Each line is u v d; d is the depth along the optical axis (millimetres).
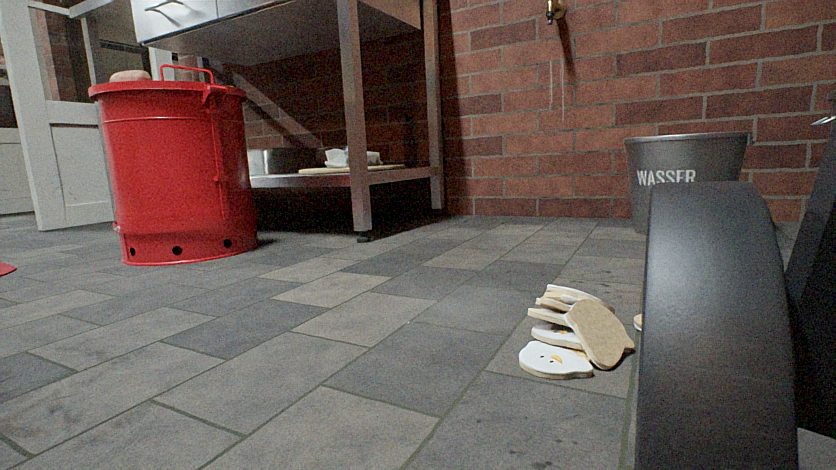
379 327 632
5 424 432
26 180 2972
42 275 1071
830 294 184
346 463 352
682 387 144
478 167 1693
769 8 1209
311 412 426
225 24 1435
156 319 714
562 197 1560
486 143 1662
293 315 700
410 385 467
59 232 1859
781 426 130
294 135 2117
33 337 661
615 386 444
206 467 355
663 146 1083
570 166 1530
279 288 856
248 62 1979
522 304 697
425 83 1741
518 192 1634
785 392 132
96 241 1563
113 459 371
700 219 176
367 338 595
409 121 1804
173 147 1080
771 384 134
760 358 137
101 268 1116
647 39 1357
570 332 541
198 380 501
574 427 382
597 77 1442
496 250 1093
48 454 382
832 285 183
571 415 400
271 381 491
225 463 359
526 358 494
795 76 1206
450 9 1641
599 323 522
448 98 1705
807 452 337
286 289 847
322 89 1990
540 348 517
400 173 1435
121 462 366
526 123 1577
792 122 1226
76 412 447
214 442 387
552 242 1153
